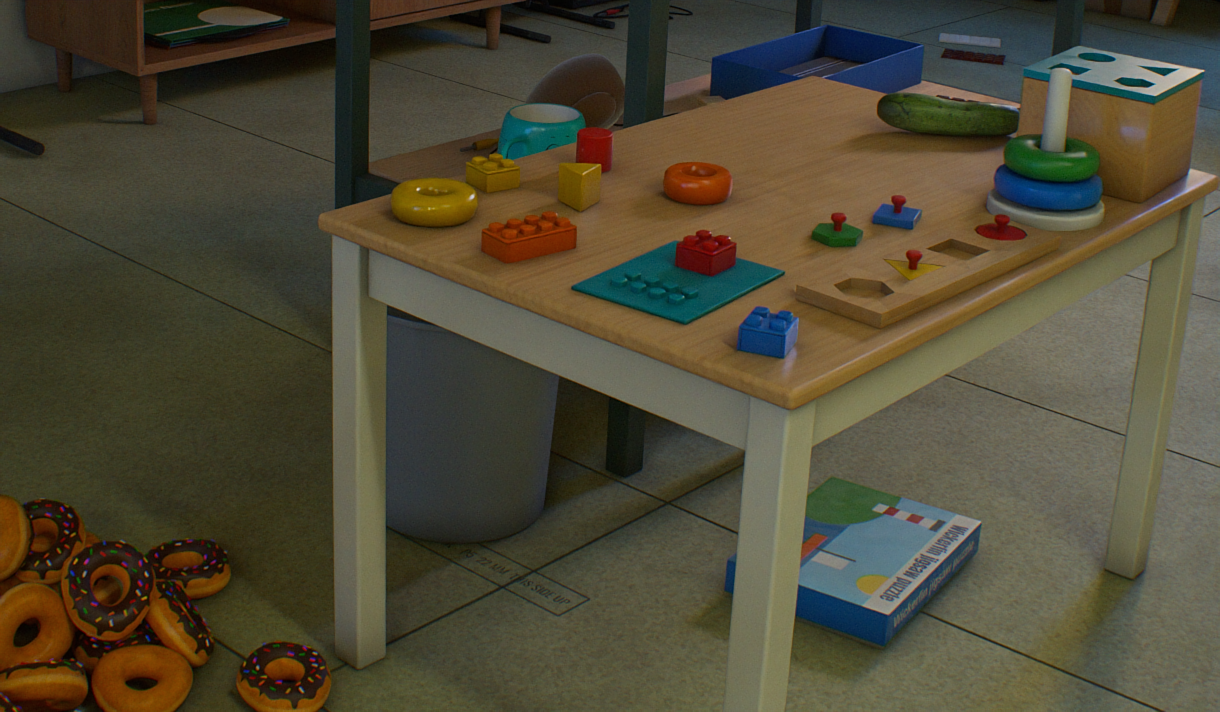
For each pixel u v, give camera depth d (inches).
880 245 68.37
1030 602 80.87
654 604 79.94
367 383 70.53
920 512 85.03
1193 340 111.49
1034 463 94.56
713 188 71.75
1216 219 134.55
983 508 89.59
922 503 89.96
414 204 67.94
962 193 74.81
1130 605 80.68
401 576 81.33
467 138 109.16
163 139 143.23
